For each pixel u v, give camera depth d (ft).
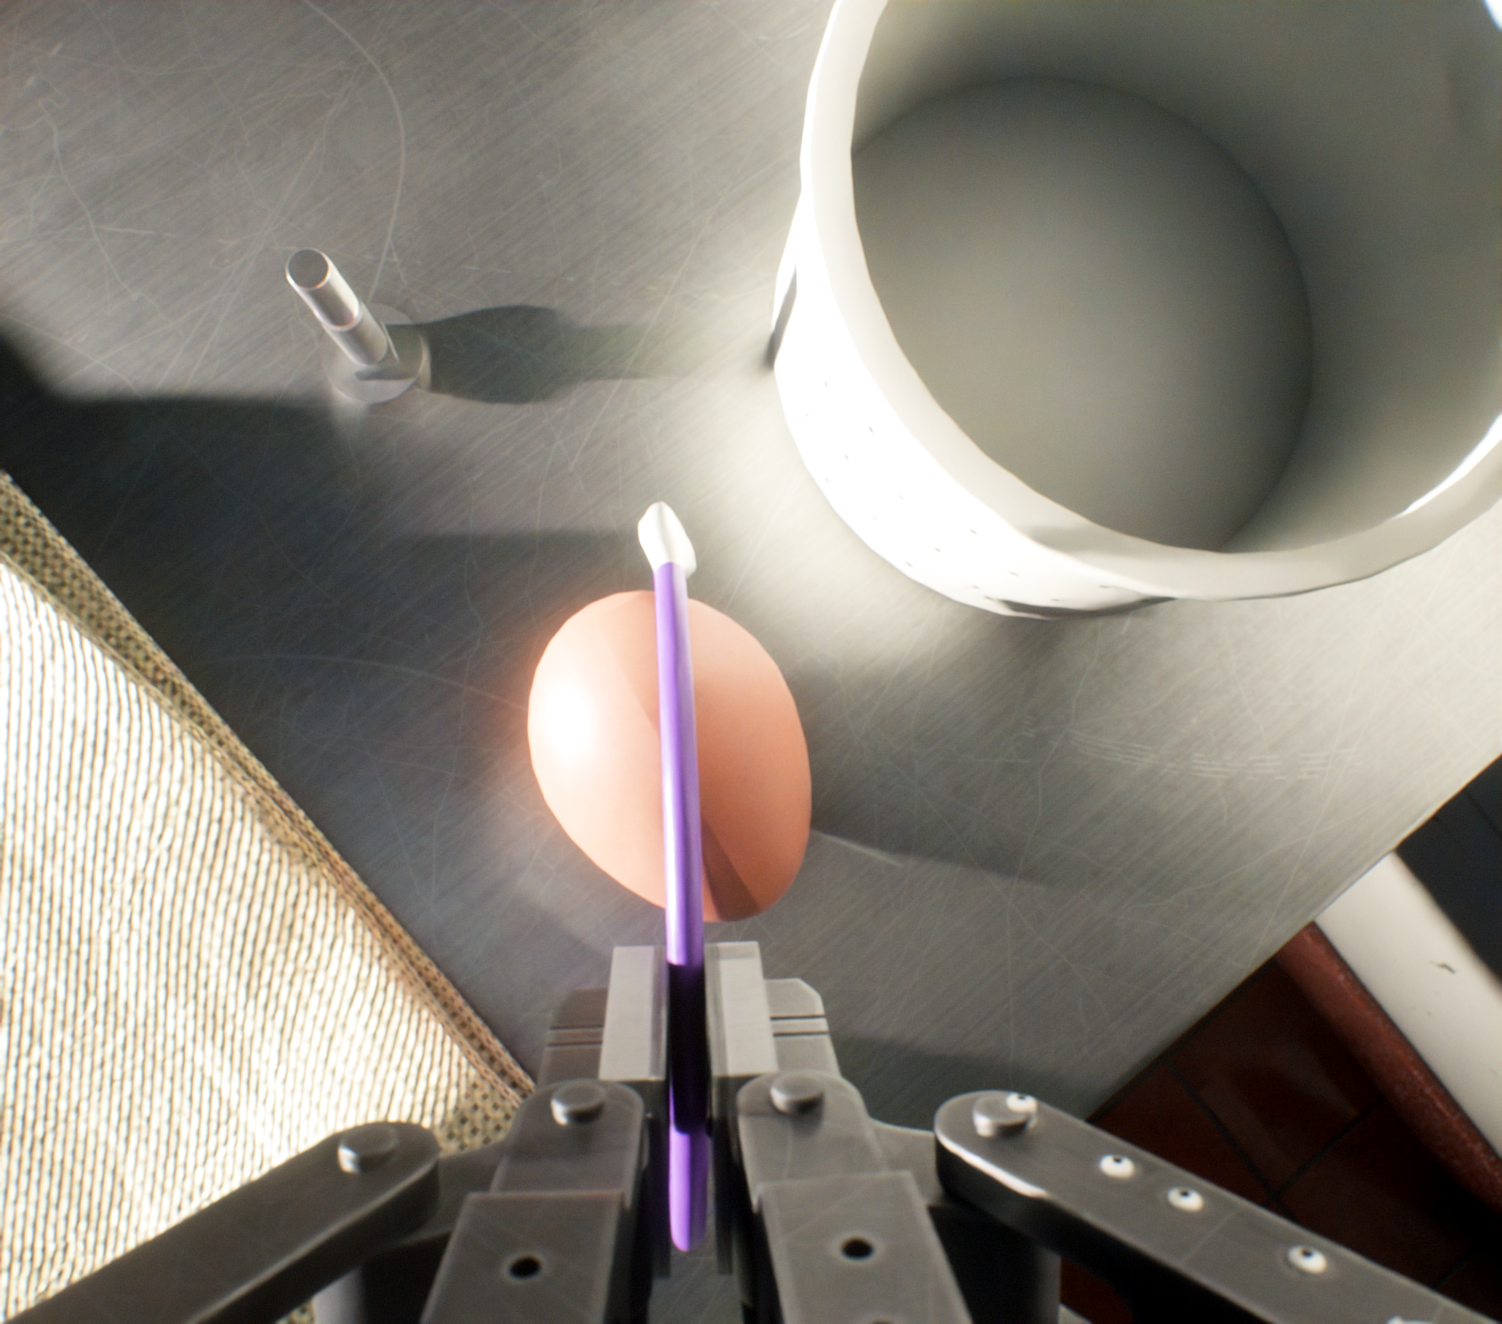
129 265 1.051
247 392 1.052
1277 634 1.112
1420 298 0.961
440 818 1.040
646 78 1.100
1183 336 1.108
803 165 0.759
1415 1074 3.453
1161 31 1.025
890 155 1.097
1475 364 0.871
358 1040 0.982
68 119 1.056
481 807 1.044
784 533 1.082
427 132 1.081
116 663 0.979
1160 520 1.094
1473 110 0.873
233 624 1.037
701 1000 0.522
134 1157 0.977
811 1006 0.508
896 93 1.027
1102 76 1.106
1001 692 1.088
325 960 1.001
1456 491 0.770
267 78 1.072
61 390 1.039
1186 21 1.004
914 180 1.097
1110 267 1.107
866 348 0.745
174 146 1.062
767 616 1.075
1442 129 0.906
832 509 1.087
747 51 1.110
